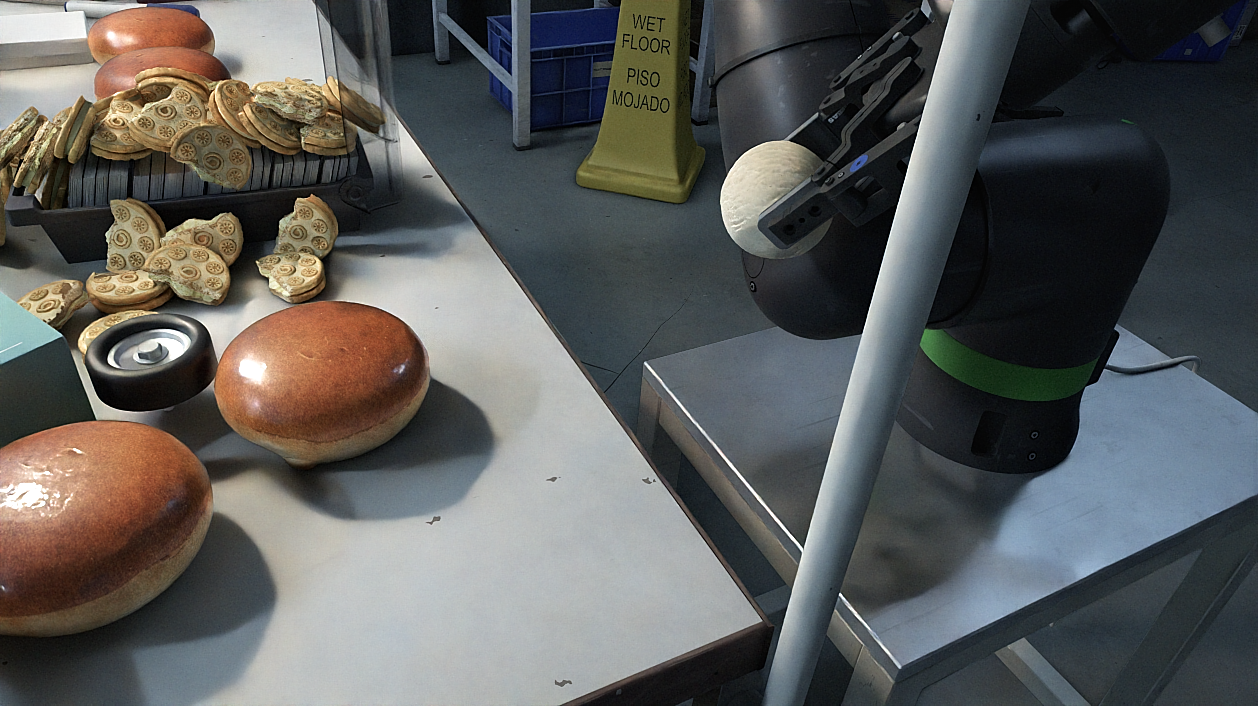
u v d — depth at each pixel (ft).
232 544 1.395
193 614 1.290
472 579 1.373
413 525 1.451
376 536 1.428
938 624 1.897
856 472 1.065
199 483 1.320
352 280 2.012
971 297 1.934
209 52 2.870
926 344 2.313
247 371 1.482
